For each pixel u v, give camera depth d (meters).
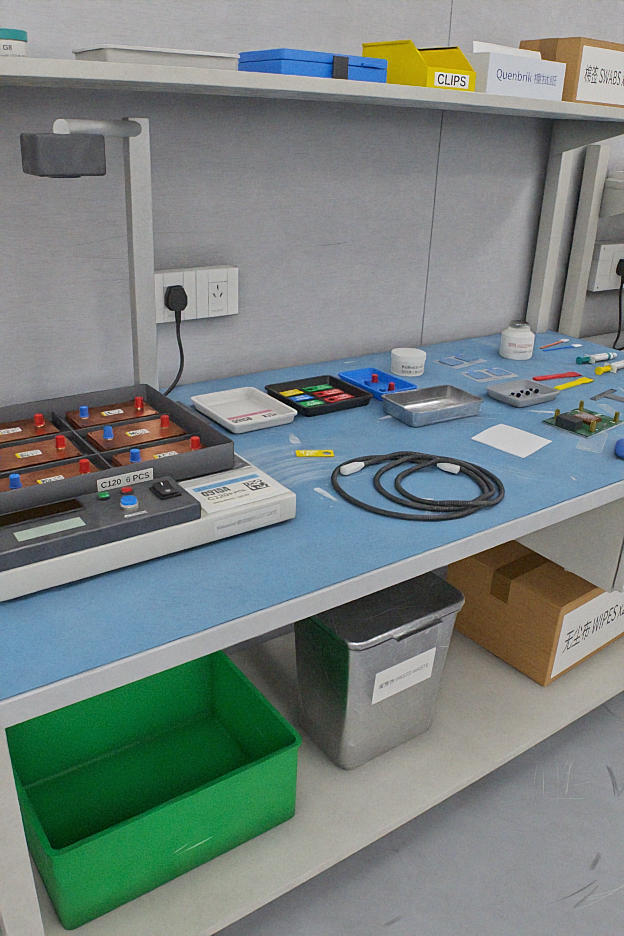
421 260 1.684
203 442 1.058
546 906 1.348
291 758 1.208
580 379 1.559
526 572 1.638
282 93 1.123
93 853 1.034
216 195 1.353
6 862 0.774
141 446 1.013
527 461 1.168
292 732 1.222
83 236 1.245
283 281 1.499
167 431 1.063
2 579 0.759
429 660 1.365
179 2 1.195
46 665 0.692
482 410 1.372
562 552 1.447
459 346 1.769
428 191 1.625
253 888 1.147
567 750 1.707
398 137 1.531
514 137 1.712
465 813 1.538
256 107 1.336
